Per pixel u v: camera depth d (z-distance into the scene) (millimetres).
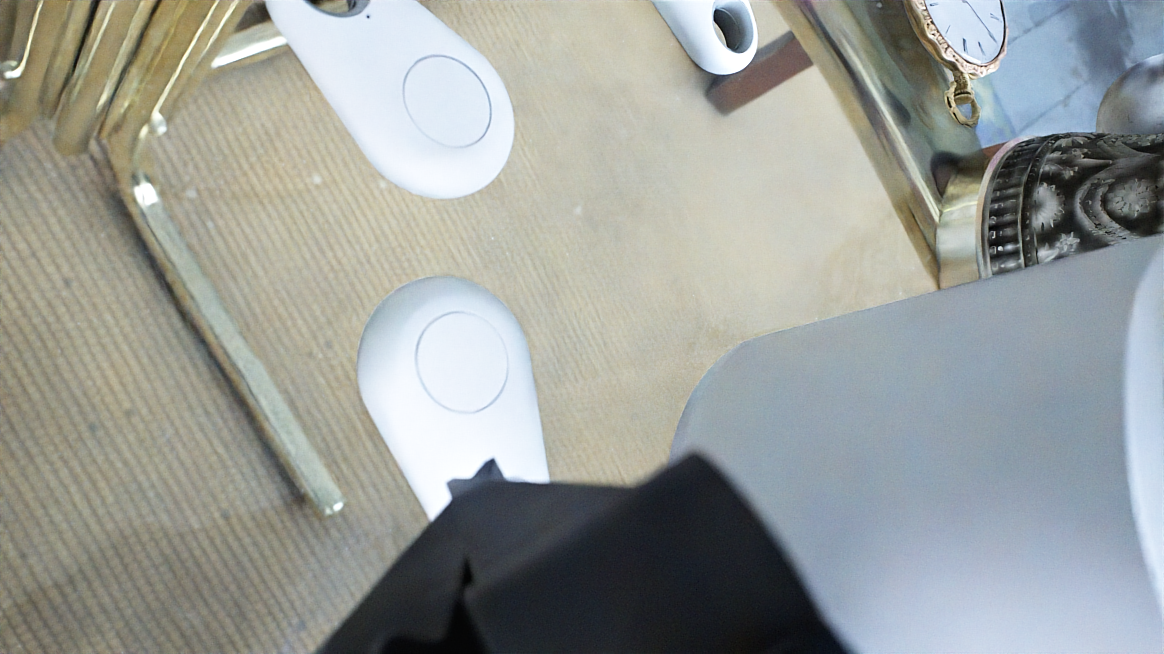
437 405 154
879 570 146
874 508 147
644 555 62
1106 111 310
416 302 156
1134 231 228
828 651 57
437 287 160
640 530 63
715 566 60
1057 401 127
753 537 61
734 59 216
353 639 88
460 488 124
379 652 64
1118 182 236
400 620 87
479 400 158
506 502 106
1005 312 144
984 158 266
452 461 154
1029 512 127
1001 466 131
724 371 194
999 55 286
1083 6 339
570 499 95
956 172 269
